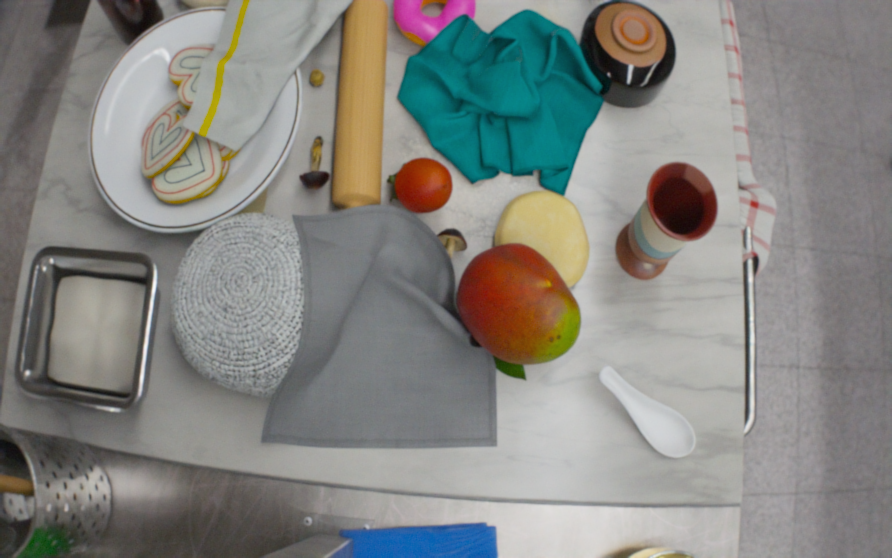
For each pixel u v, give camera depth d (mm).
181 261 714
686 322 768
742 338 763
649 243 693
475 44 844
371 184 758
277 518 717
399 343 762
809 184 1776
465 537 704
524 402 748
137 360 693
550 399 748
